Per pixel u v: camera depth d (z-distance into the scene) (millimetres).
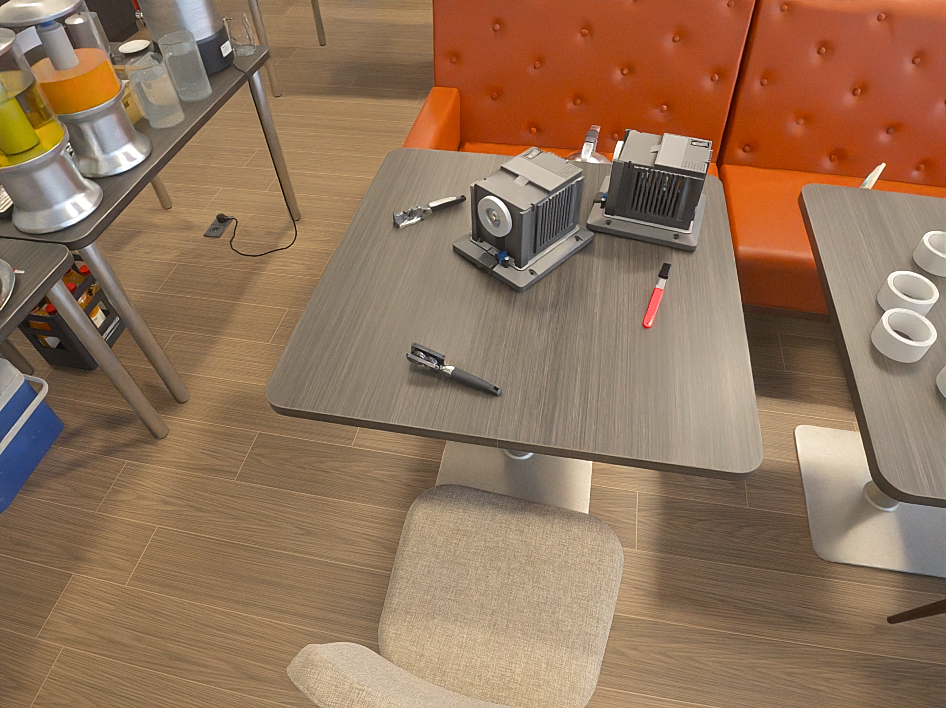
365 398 1091
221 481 1826
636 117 2091
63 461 1882
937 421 1024
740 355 1136
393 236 1398
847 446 1838
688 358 1134
